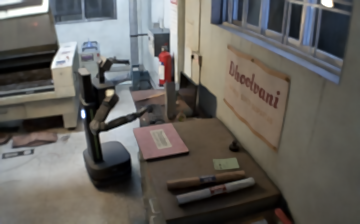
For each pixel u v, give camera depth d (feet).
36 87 11.066
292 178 4.516
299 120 4.210
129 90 16.486
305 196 4.186
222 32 6.582
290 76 4.304
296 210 4.441
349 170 3.232
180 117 7.952
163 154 5.776
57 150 10.772
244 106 5.923
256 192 4.832
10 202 7.947
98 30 18.096
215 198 4.713
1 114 10.733
